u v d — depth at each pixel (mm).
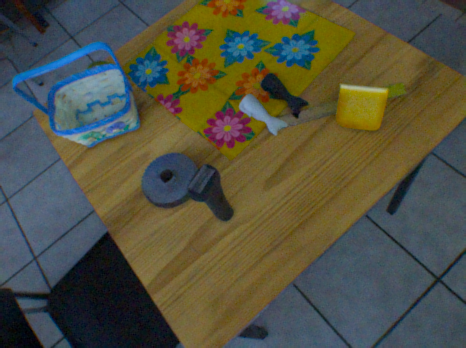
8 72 2246
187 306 660
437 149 1489
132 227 753
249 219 712
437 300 1243
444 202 1388
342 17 907
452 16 1783
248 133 800
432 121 732
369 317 1260
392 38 847
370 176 705
